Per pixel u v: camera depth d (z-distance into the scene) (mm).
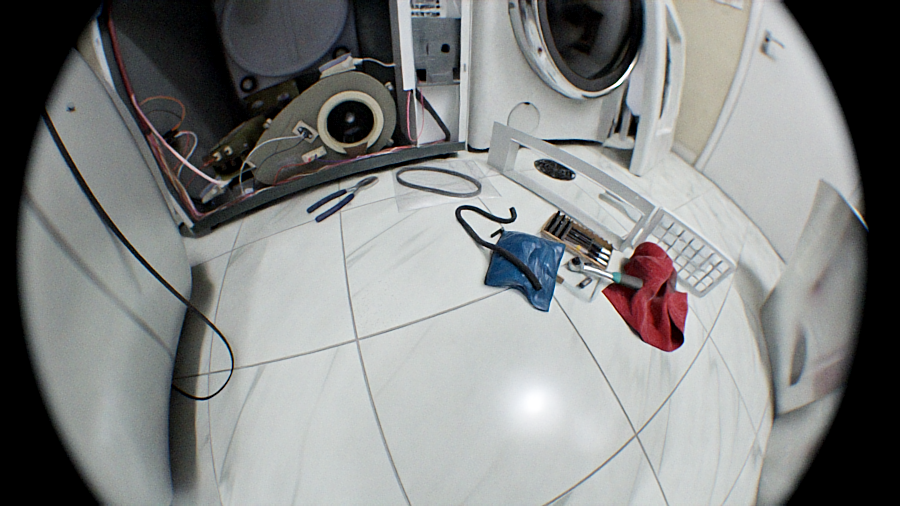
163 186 170
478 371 268
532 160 628
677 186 621
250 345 274
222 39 343
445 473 185
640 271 306
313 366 265
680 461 127
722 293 299
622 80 465
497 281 336
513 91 495
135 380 72
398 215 461
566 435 203
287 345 282
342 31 553
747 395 134
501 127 498
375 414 232
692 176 735
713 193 649
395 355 282
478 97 504
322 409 229
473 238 410
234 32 352
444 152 583
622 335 281
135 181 94
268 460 168
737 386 158
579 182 558
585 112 597
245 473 145
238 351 264
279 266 379
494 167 584
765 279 295
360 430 216
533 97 518
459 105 523
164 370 136
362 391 249
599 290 337
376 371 267
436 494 167
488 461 193
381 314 321
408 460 195
